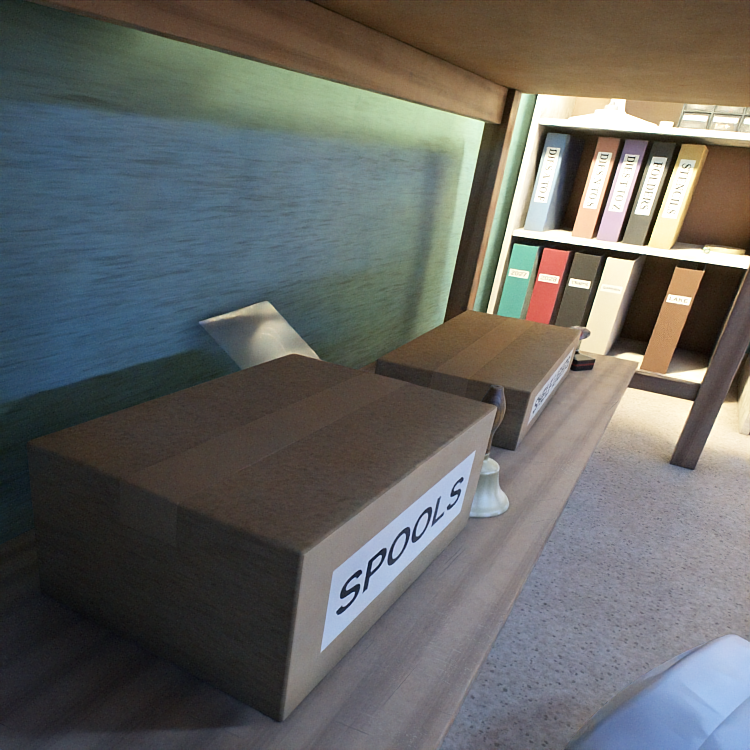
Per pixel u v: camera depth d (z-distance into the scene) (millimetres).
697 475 1279
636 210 1655
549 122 1624
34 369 612
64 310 620
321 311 1059
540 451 853
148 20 485
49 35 521
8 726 395
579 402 1049
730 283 1872
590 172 1670
